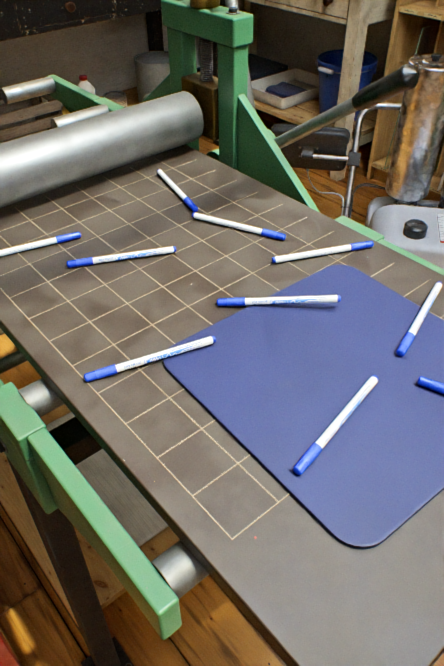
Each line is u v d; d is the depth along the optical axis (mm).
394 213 1796
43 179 798
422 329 614
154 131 879
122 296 671
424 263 758
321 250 723
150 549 1135
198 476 483
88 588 911
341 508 453
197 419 530
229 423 520
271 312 639
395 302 650
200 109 920
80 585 890
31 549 1138
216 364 578
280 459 489
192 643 1190
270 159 895
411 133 1870
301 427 515
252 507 460
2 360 746
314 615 396
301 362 578
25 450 559
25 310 654
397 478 474
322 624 392
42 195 861
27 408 575
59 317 644
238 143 938
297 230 777
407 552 430
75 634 1207
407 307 643
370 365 574
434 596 405
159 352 580
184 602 1254
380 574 418
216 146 3064
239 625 1216
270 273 703
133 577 444
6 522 1405
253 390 550
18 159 771
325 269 700
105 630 1024
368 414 526
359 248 734
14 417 567
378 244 749
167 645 1188
